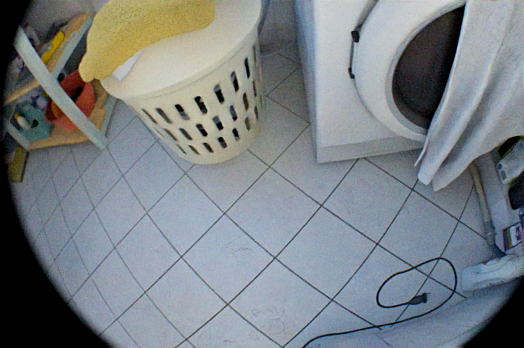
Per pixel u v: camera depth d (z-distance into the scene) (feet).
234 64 1.881
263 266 2.146
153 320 1.781
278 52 3.703
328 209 2.409
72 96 3.041
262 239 2.298
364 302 1.839
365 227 2.259
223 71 1.824
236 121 2.349
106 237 2.326
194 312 1.876
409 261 1.994
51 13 2.512
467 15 0.868
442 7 0.911
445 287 1.747
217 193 2.601
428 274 1.874
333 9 1.195
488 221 1.933
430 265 1.922
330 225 2.315
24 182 2.815
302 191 2.542
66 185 2.755
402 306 1.742
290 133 2.926
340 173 2.603
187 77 1.584
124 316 1.759
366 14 1.263
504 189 1.843
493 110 1.205
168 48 1.566
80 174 2.850
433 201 2.289
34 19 2.419
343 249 2.167
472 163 2.346
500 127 1.509
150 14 1.304
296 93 3.239
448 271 1.836
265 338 1.714
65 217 2.456
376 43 1.177
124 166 2.873
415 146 2.514
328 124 2.019
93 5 2.734
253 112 2.529
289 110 3.109
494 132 1.571
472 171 2.316
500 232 1.766
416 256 2.007
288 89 3.287
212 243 2.300
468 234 2.001
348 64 1.517
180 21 1.487
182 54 1.578
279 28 3.663
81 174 2.850
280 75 3.438
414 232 2.149
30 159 3.115
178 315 1.845
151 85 1.555
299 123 2.989
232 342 1.689
